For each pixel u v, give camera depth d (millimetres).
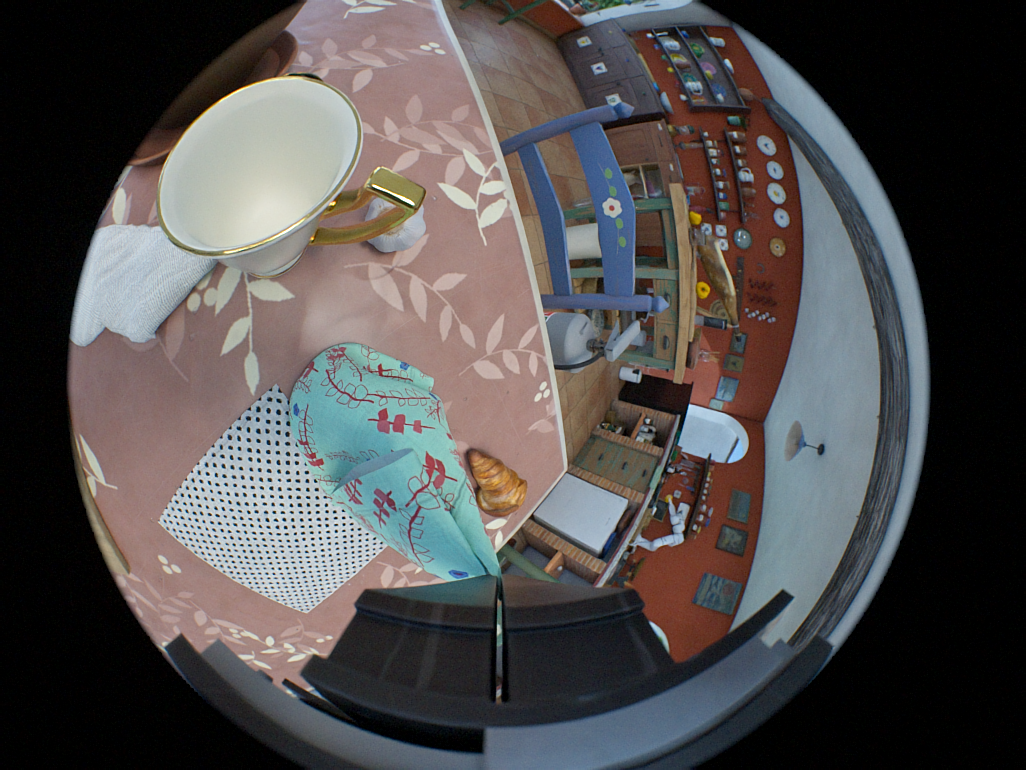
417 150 159
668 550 1695
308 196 94
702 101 670
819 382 865
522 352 325
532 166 330
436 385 247
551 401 400
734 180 1161
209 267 70
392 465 103
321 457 153
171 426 66
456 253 226
